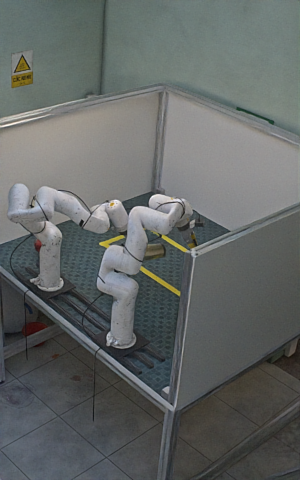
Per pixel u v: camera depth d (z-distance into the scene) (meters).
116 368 2.923
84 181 3.814
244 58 3.701
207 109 3.729
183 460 3.576
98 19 4.351
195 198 4.022
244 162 3.651
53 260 3.150
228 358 2.773
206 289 2.433
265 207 3.639
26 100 4.225
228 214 3.861
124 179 4.028
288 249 2.724
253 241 2.512
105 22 4.392
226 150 3.720
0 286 3.896
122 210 2.970
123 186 4.048
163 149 4.088
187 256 2.324
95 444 3.628
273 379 4.182
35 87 4.231
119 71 4.451
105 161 3.858
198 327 2.507
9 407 3.811
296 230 2.703
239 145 3.639
